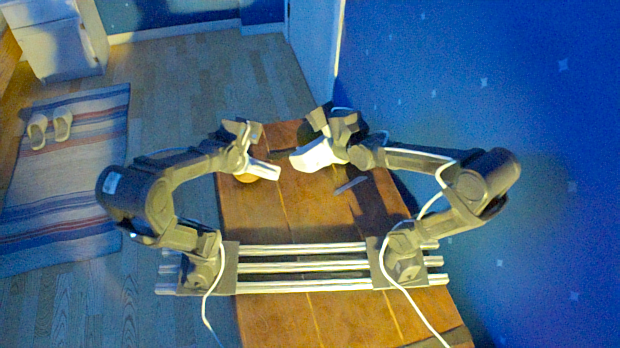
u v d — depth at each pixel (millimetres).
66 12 1791
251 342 769
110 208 494
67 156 1725
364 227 965
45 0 1709
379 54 1124
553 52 519
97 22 2132
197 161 620
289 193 1026
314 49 1855
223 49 2366
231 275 837
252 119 1946
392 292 854
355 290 855
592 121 477
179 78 2154
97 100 1998
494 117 680
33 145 1735
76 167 1684
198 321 1272
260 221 964
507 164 513
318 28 1716
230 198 1006
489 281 780
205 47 2376
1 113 1920
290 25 2306
